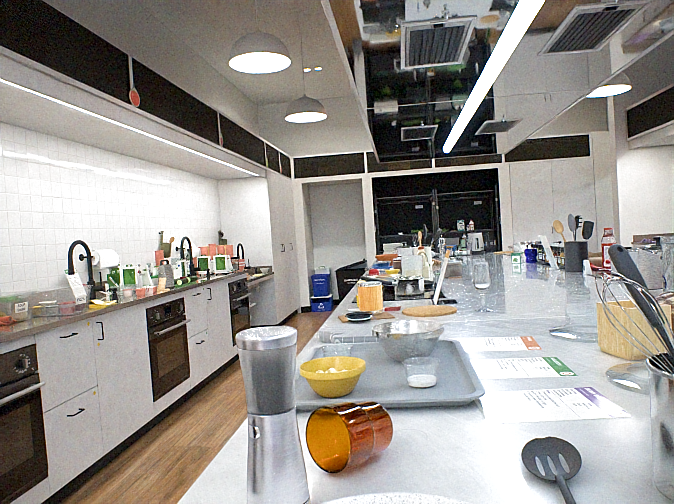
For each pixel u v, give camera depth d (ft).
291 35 19.821
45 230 11.353
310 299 28.068
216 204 22.270
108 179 14.000
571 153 25.830
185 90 14.014
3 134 10.252
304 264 27.652
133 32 15.811
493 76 9.277
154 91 12.211
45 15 8.397
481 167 26.353
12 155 10.472
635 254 7.118
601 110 27.698
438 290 6.527
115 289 11.076
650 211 20.514
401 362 3.743
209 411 12.563
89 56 9.608
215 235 21.927
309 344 4.651
